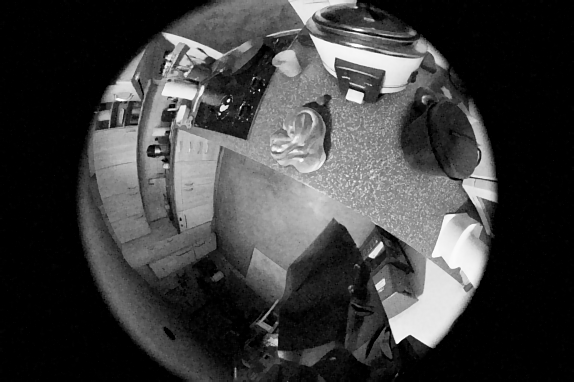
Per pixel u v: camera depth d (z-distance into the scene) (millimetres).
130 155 530
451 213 101
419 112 111
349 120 208
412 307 220
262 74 263
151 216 1272
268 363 608
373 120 182
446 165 54
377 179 209
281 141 262
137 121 439
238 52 251
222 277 2941
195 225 1809
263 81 268
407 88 103
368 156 209
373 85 103
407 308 237
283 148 254
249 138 342
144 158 873
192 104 541
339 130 225
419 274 347
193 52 204
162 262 1199
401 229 194
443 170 64
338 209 1124
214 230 2433
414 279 365
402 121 146
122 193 536
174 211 1292
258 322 1372
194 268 2663
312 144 222
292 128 229
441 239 114
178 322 1147
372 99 142
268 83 262
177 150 1031
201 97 467
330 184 262
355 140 214
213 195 2016
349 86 141
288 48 193
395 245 812
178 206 1365
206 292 3289
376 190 214
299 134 223
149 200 1174
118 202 481
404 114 137
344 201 254
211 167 1647
